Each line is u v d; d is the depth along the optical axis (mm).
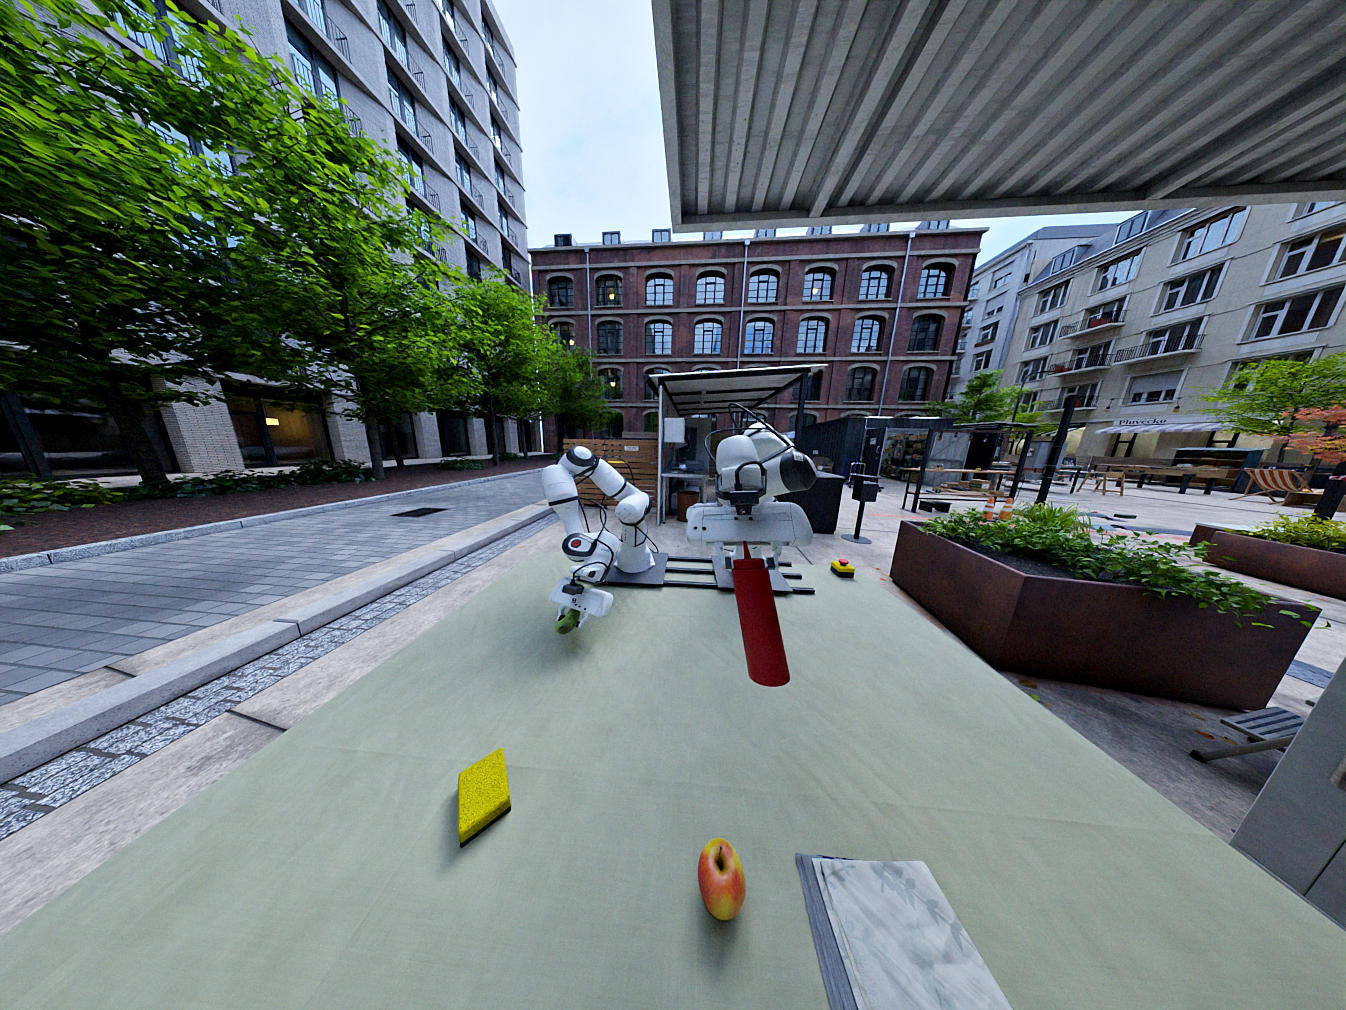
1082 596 1266
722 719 546
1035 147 568
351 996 269
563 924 311
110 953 289
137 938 297
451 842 373
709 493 6219
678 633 789
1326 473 6898
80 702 1050
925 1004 266
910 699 597
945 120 532
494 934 304
